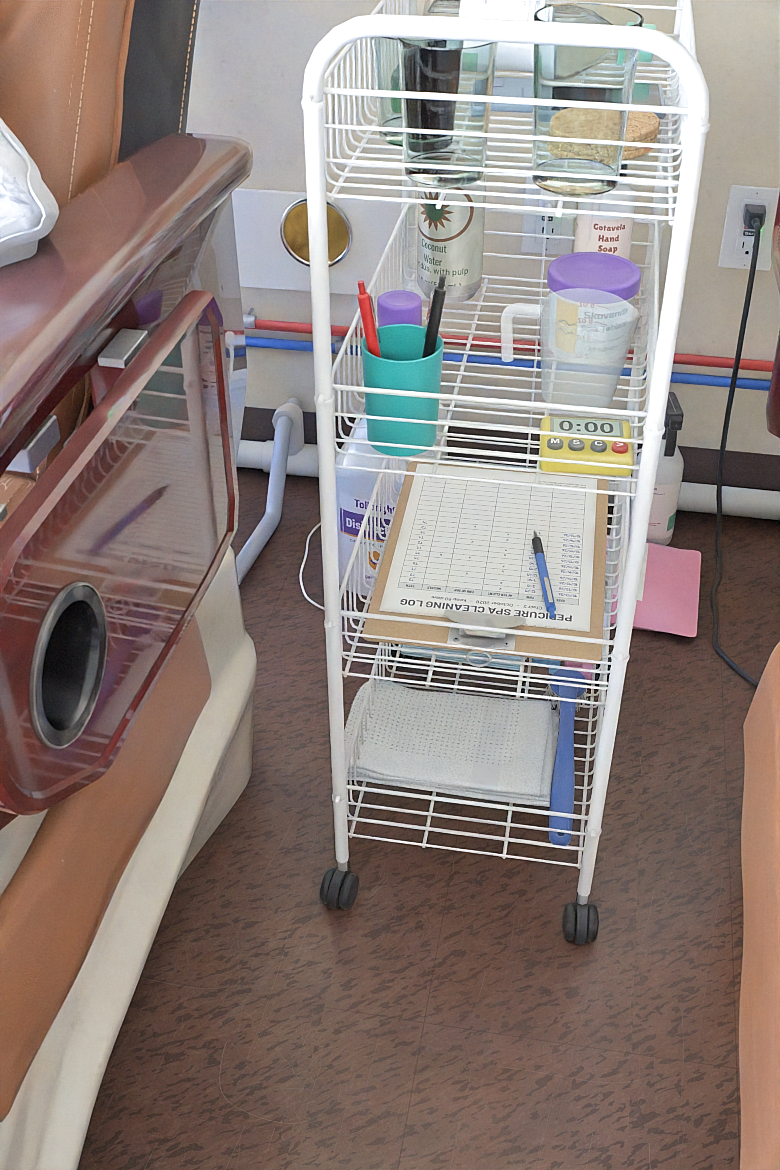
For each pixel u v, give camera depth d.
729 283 1.700
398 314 1.038
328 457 0.995
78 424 0.957
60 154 0.907
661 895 1.341
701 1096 1.156
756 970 0.771
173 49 1.047
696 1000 1.238
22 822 0.946
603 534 1.322
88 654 0.731
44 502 0.641
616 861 1.378
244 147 0.945
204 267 0.934
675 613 1.676
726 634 1.682
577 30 0.765
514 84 1.050
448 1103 1.153
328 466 1.000
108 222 0.798
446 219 1.188
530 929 1.307
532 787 1.327
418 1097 1.158
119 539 0.744
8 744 0.635
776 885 0.770
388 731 1.391
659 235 1.247
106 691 0.756
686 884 1.352
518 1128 1.133
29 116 0.904
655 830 1.413
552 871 1.368
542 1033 1.210
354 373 1.083
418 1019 1.223
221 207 0.952
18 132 0.905
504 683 1.607
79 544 0.689
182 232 0.833
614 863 1.376
